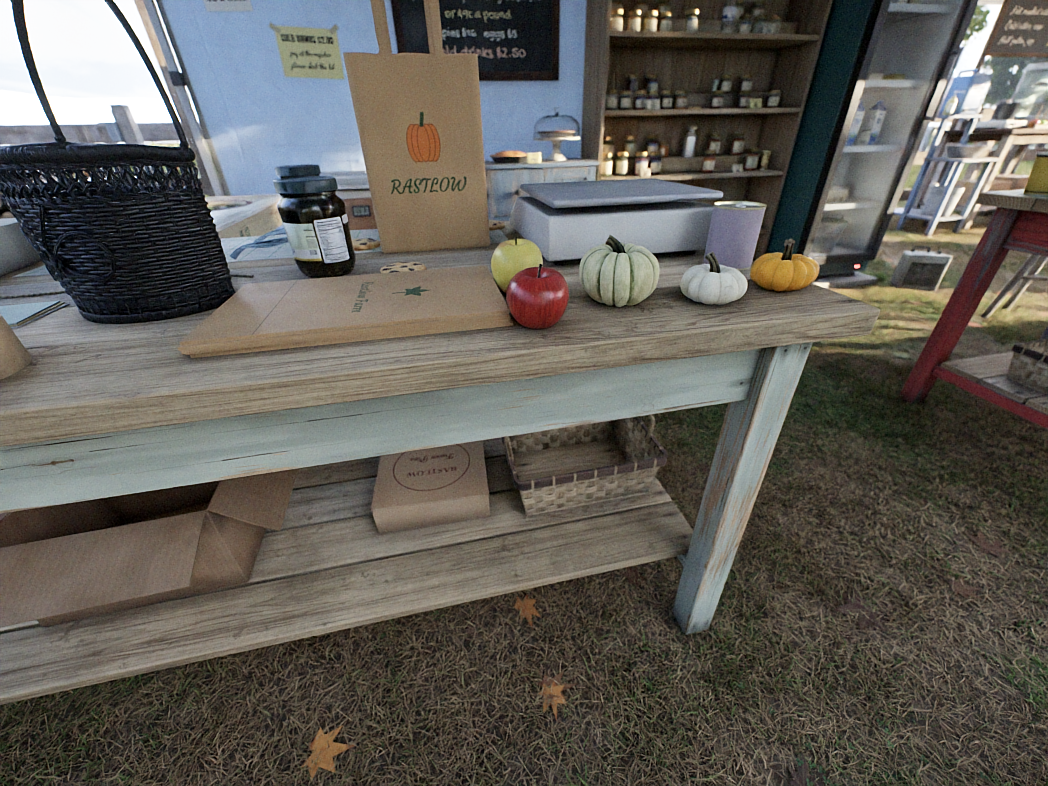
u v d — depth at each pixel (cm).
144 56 44.1
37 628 77.5
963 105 386.8
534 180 237.6
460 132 73.7
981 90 383.2
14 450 43.8
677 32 223.7
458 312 48.6
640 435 105.8
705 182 299.1
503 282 56.6
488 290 55.1
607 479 95.9
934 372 160.0
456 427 54.5
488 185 233.7
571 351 45.4
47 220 45.9
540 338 46.7
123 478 48.0
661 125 273.8
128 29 43.2
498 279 56.9
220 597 82.1
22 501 46.8
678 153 285.0
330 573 86.1
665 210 69.1
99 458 46.2
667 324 49.3
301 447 51.0
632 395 58.3
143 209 47.5
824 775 72.9
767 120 282.7
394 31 226.8
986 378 147.6
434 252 81.0
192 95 222.0
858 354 203.0
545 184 82.4
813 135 258.2
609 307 54.4
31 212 45.5
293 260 77.8
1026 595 100.3
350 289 56.5
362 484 107.8
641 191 70.6
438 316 47.6
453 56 68.2
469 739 78.5
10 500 46.4
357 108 68.8
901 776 72.6
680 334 47.5
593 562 87.1
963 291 146.8
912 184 650.1
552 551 89.6
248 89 225.7
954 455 141.8
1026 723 78.7
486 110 254.1
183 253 51.3
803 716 80.5
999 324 230.0
